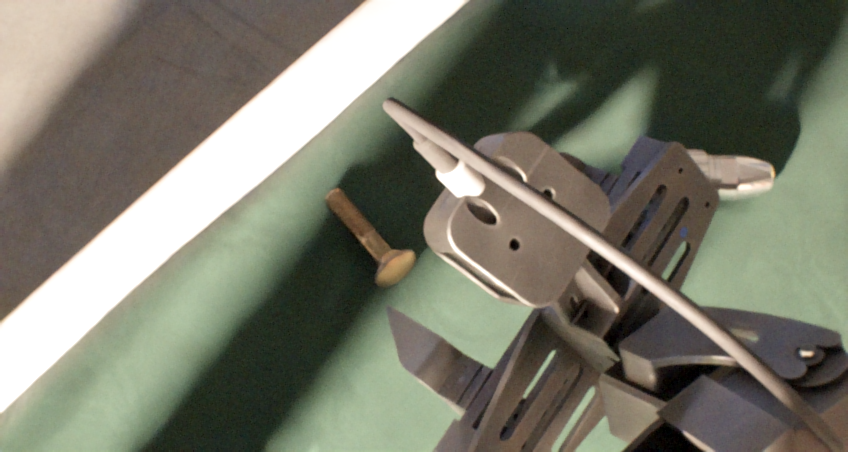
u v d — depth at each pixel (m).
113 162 1.510
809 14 0.717
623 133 0.690
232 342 0.647
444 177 0.439
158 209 0.676
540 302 0.451
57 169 1.507
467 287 0.658
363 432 0.630
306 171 0.682
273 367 0.642
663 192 0.536
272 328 0.650
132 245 0.669
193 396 0.636
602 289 0.470
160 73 1.554
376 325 0.650
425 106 0.696
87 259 0.666
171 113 1.533
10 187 1.499
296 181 0.680
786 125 0.691
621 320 0.483
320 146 0.687
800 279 0.658
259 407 0.635
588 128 0.691
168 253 0.667
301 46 1.566
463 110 0.695
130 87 1.547
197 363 0.643
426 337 0.553
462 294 0.656
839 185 0.677
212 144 0.690
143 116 1.532
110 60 1.562
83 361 0.643
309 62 0.709
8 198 1.493
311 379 0.640
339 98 0.700
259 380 0.640
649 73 0.703
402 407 0.634
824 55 0.707
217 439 0.629
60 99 1.542
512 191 0.393
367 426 0.631
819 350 0.442
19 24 1.583
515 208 0.448
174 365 0.642
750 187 0.658
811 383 0.432
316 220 0.671
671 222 0.563
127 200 1.491
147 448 0.627
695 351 0.458
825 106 0.695
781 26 0.714
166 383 0.639
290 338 0.648
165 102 1.539
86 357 0.644
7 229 1.478
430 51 0.708
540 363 0.513
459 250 0.442
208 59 1.560
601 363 0.514
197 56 1.562
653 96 0.698
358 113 0.694
